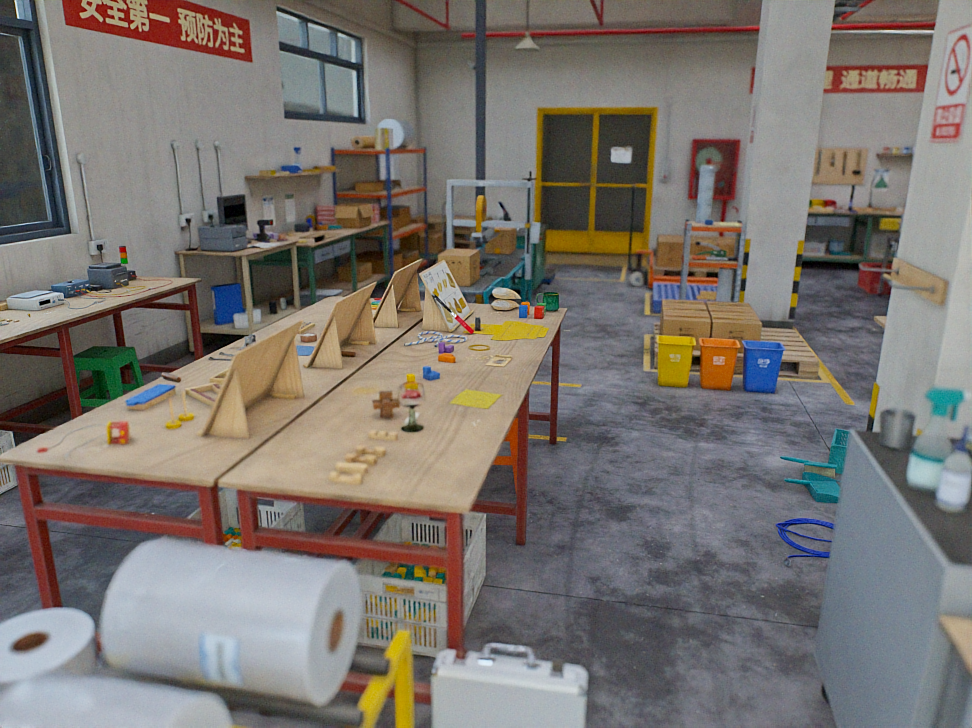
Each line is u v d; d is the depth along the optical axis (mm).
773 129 6310
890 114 10202
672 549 3186
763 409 4872
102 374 4670
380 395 2443
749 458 4112
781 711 2280
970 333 2062
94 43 4811
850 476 2094
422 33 11170
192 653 1448
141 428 2360
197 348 5003
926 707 1525
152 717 1117
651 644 2581
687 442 4327
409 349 3276
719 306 6179
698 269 9420
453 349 3255
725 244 9321
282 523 2851
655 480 3837
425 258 10196
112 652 1493
